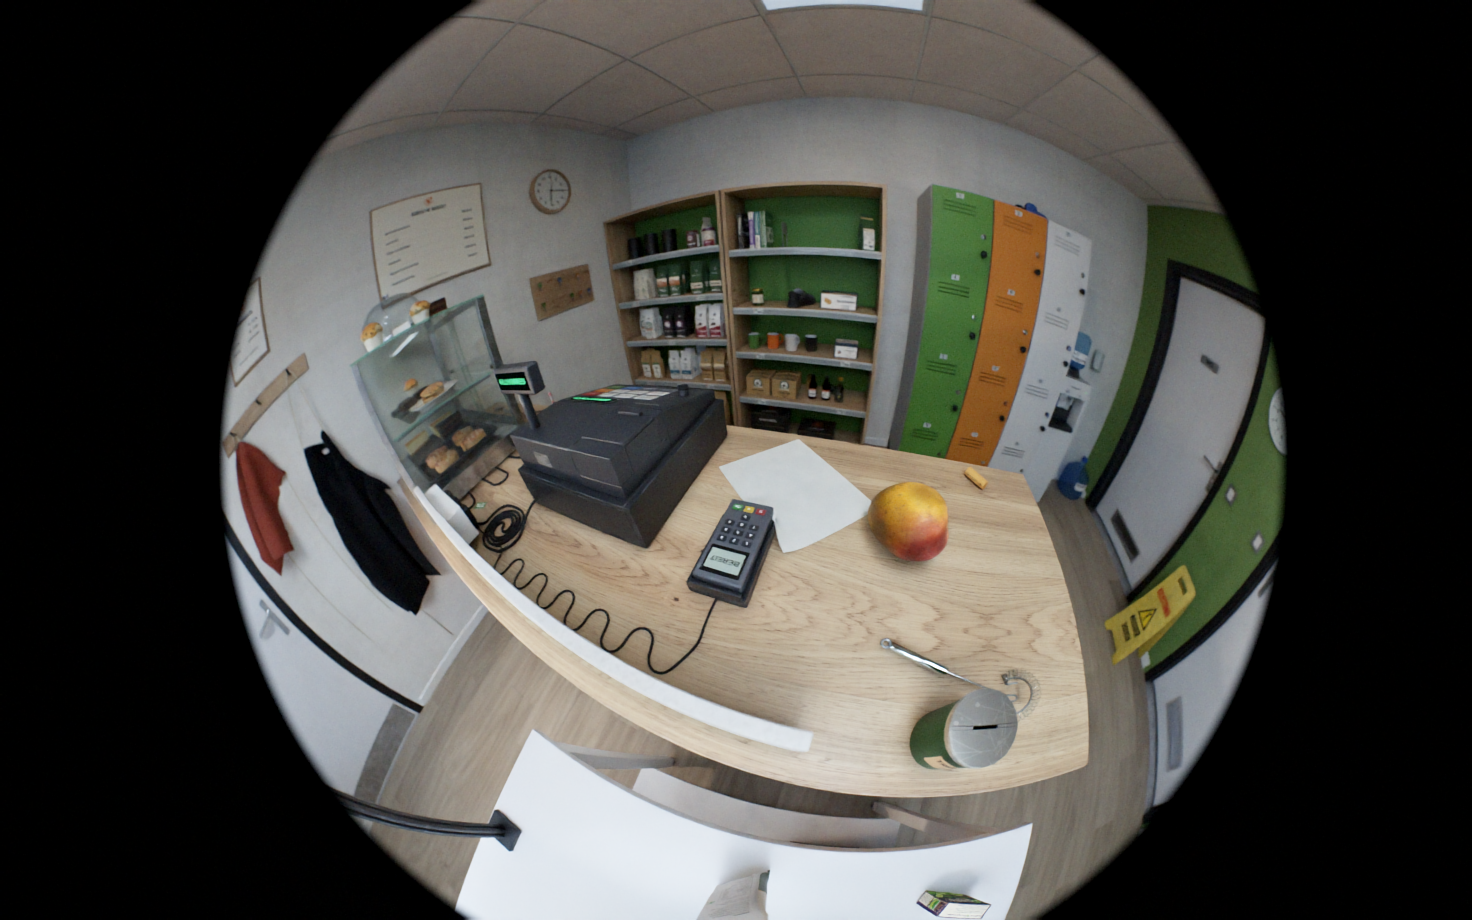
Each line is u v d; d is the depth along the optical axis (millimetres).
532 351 1379
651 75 611
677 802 516
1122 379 1080
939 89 547
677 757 779
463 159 476
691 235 1565
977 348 1235
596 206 1423
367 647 396
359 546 451
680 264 1756
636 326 2161
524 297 1218
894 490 450
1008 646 298
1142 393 865
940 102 665
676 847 176
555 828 154
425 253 574
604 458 411
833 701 297
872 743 245
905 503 416
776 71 682
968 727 168
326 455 333
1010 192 895
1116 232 567
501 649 1036
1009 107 412
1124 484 1118
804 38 396
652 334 2045
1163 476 698
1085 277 715
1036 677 242
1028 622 316
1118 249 630
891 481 614
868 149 1097
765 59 576
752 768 235
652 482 495
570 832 158
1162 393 689
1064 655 246
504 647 1050
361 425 506
